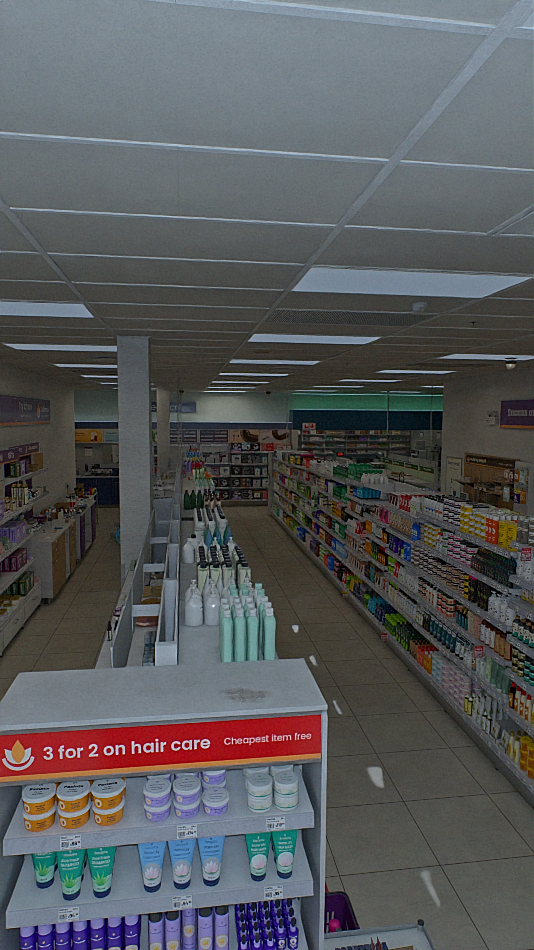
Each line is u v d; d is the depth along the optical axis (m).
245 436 18.100
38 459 9.571
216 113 1.472
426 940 2.399
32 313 4.333
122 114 1.480
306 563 10.889
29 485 9.723
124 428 5.664
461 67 1.272
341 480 9.035
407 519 6.366
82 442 17.435
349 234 2.436
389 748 4.814
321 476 11.086
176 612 2.622
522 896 3.332
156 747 1.876
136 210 2.174
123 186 1.946
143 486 5.740
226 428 17.611
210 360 7.942
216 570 3.213
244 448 17.754
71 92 1.381
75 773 1.847
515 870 3.523
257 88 1.359
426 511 5.936
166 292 3.607
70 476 13.363
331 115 1.478
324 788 1.964
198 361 8.102
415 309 3.887
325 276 3.137
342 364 8.409
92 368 9.403
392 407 18.937
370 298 3.740
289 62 1.258
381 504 7.557
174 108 1.449
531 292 3.536
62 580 8.978
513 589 4.419
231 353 7.039
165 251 2.705
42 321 4.743
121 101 1.419
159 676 2.140
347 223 2.302
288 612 8.151
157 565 4.071
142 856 1.946
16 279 3.279
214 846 1.977
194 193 2.001
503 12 1.099
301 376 10.948
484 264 2.892
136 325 4.925
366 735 5.009
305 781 2.223
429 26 1.130
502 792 4.257
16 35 1.175
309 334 5.346
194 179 1.882
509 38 1.173
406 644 6.332
